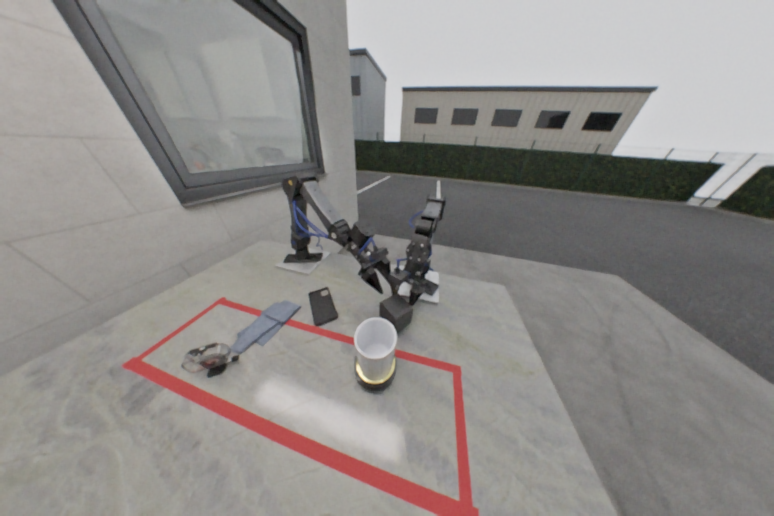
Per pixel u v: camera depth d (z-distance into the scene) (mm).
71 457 291
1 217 404
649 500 676
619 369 1126
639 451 797
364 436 340
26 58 399
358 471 300
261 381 411
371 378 380
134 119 574
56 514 244
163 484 275
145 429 327
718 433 858
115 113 530
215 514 255
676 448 808
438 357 483
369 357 324
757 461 775
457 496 281
